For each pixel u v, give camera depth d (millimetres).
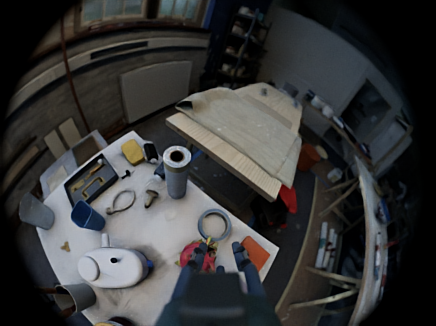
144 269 220
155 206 382
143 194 392
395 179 2678
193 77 1877
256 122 757
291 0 1534
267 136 702
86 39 423
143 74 1089
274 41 2087
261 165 558
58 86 479
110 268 182
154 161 430
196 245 282
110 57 735
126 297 205
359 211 1701
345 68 1475
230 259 342
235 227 403
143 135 1480
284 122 889
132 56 910
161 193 411
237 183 1407
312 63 1929
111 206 325
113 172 398
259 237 398
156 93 1421
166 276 276
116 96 1089
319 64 1839
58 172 486
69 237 231
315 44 1586
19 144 306
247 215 1225
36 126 440
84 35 369
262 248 355
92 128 1050
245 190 1381
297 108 1223
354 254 1121
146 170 441
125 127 1474
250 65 2842
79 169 361
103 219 299
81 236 252
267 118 830
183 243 342
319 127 2724
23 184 418
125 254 211
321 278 908
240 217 1199
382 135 1511
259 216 1081
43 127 516
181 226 369
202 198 436
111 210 318
